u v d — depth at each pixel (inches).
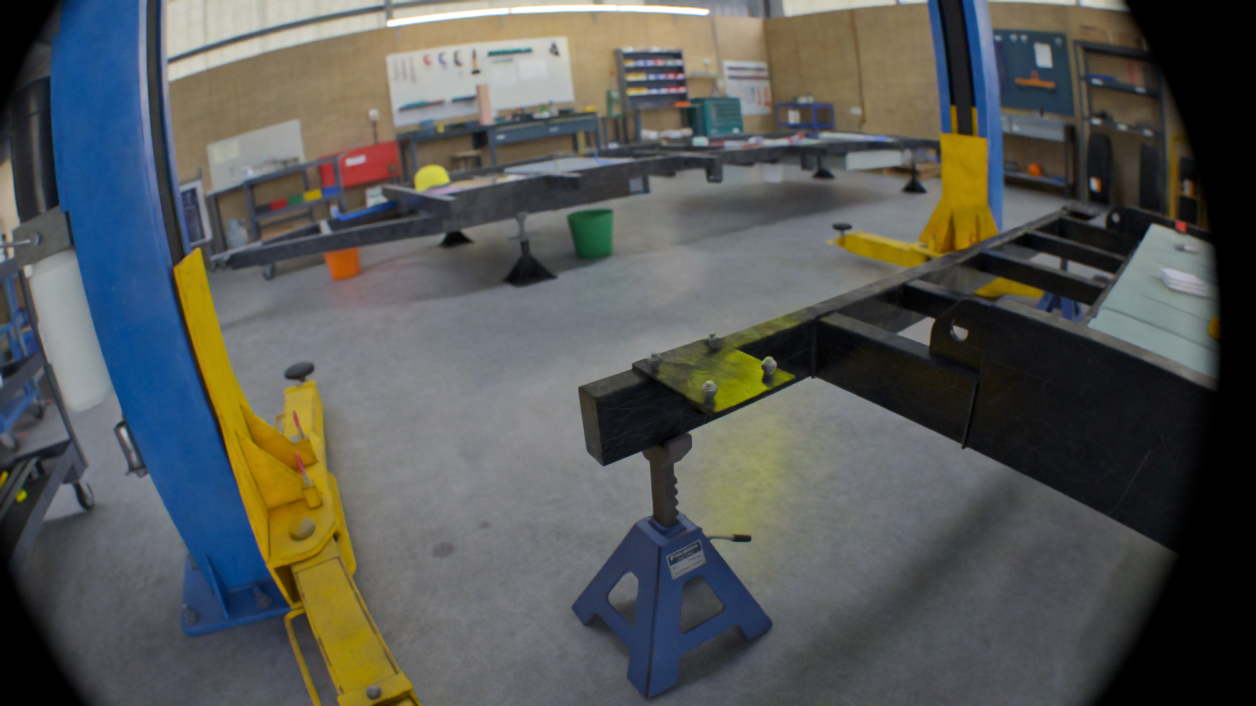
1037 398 20.35
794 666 30.75
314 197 175.99
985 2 71.19
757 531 44.22
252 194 172.57
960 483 43.73
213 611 36.70
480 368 82.40
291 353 98.30
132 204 29.31
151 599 37.38
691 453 56.51
